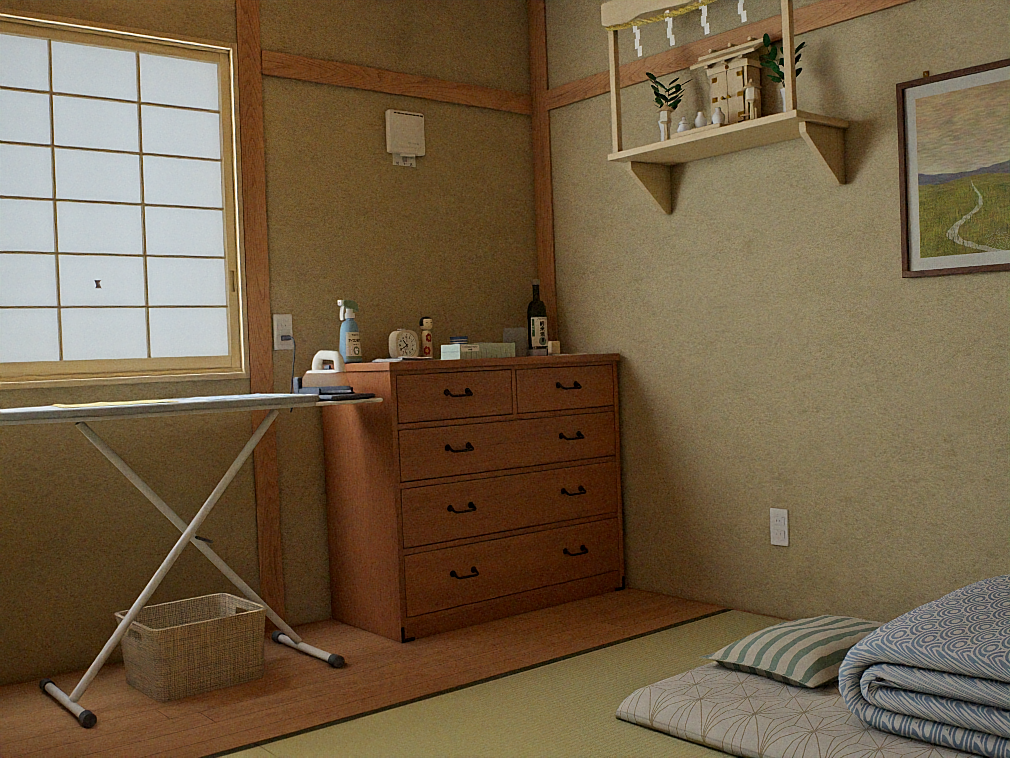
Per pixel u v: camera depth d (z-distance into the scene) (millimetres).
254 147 3403
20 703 2743
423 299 3845
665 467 3729
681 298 3632
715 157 3483
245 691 2806
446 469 3354
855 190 3080
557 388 3661
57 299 3041
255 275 3407
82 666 3055
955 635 2078
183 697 2766
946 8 2824
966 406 2845
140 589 3169
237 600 3057
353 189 3654
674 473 3697
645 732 2396
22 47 2982
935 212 2875
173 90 3277
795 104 2940
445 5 3908
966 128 2790
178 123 3289
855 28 3047
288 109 3491
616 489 3854
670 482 3714
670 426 3701
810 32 3169
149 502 3189
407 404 3259
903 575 3018
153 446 3198
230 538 3360
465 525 3403
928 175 2885
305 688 2818
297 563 3514
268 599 3435
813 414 3235
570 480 3701
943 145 2845
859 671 2154
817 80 3160
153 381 3176
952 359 2871
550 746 2333
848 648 2516
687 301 3611
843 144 3097
